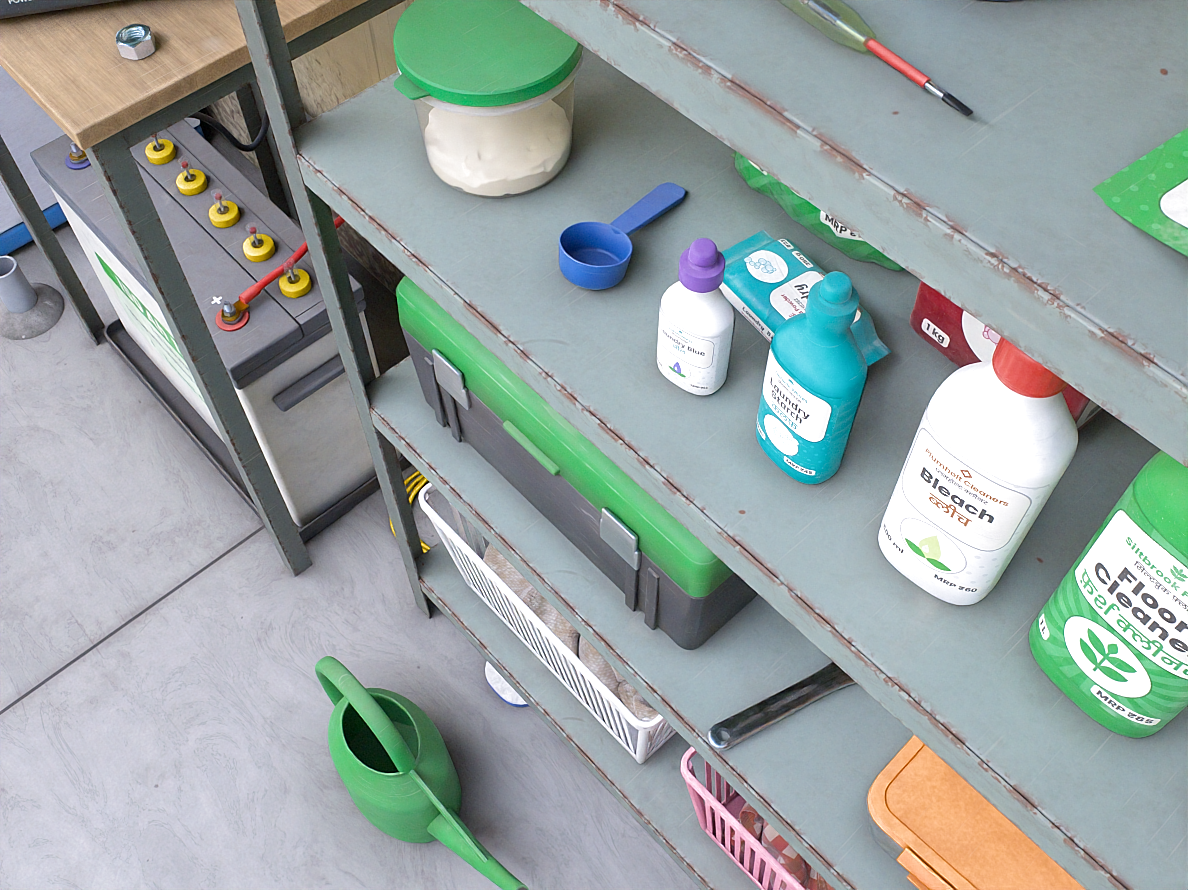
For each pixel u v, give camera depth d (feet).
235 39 3.334
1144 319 1.285
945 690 2.148
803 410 2.207
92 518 5.564
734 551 2.337
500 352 2.678
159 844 4.703
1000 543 2.020
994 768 2.067
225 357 4.449
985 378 1.841
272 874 4.635
